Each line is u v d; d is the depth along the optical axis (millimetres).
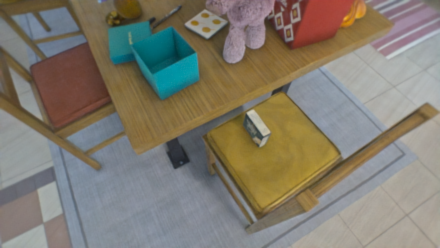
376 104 1490
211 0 459
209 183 1257
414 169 1283
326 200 1205
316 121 1429
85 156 1140
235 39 598
